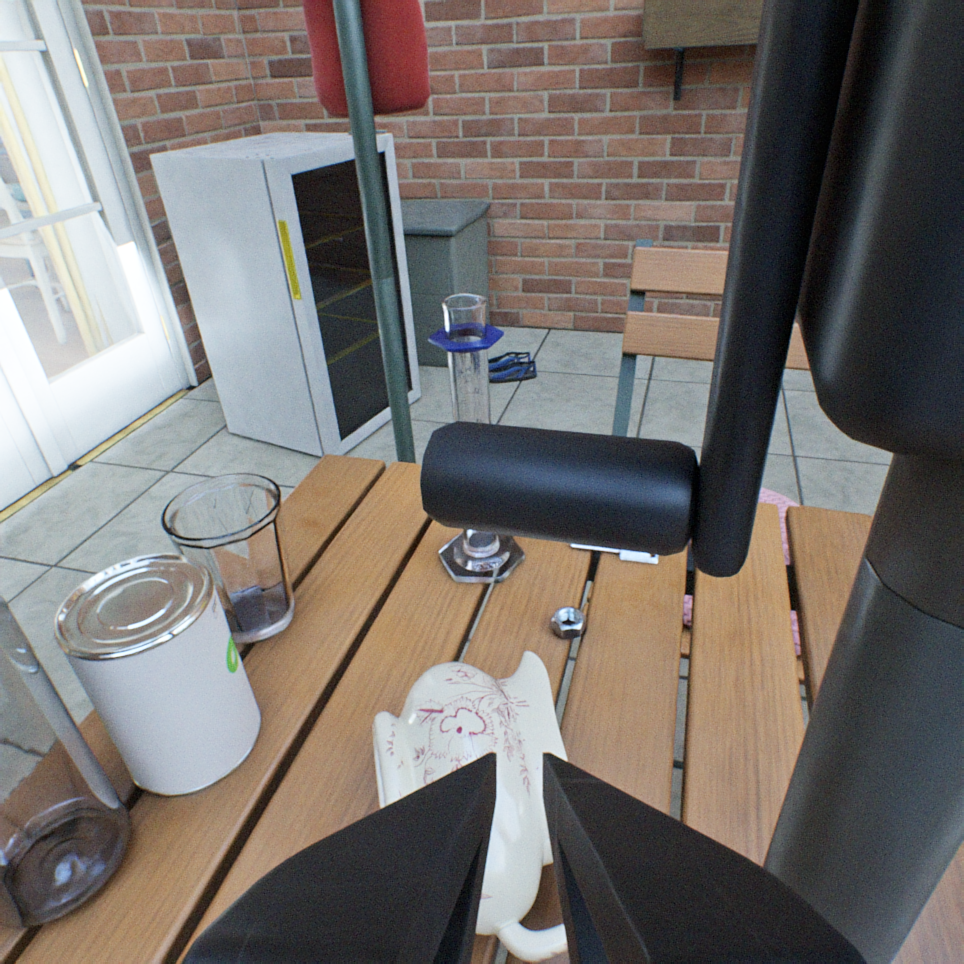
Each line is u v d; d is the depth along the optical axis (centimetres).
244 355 203.1
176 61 234.6
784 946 6.3
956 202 7.6
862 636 13.9
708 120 238.5
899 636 12.9
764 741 38.9
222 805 37.1
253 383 207.6
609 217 264.8
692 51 229.1
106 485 204.5
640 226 263.5
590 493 13.5
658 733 39.7
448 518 14.7
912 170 7.7
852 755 14.9
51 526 187.8
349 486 63.4
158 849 35.2
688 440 211.3
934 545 11.8
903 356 8.6
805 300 11.4
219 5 251.4
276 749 40.0
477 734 30.9
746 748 38.6
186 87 240.3
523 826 28.9
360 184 137.9
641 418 224.8
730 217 253.1
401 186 280.0
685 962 6.1
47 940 31.9
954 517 11.3
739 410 11.5
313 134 204.4
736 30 208.8
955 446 9.1
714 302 271.5
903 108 7.6
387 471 65.3
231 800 37.3
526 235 277.0
